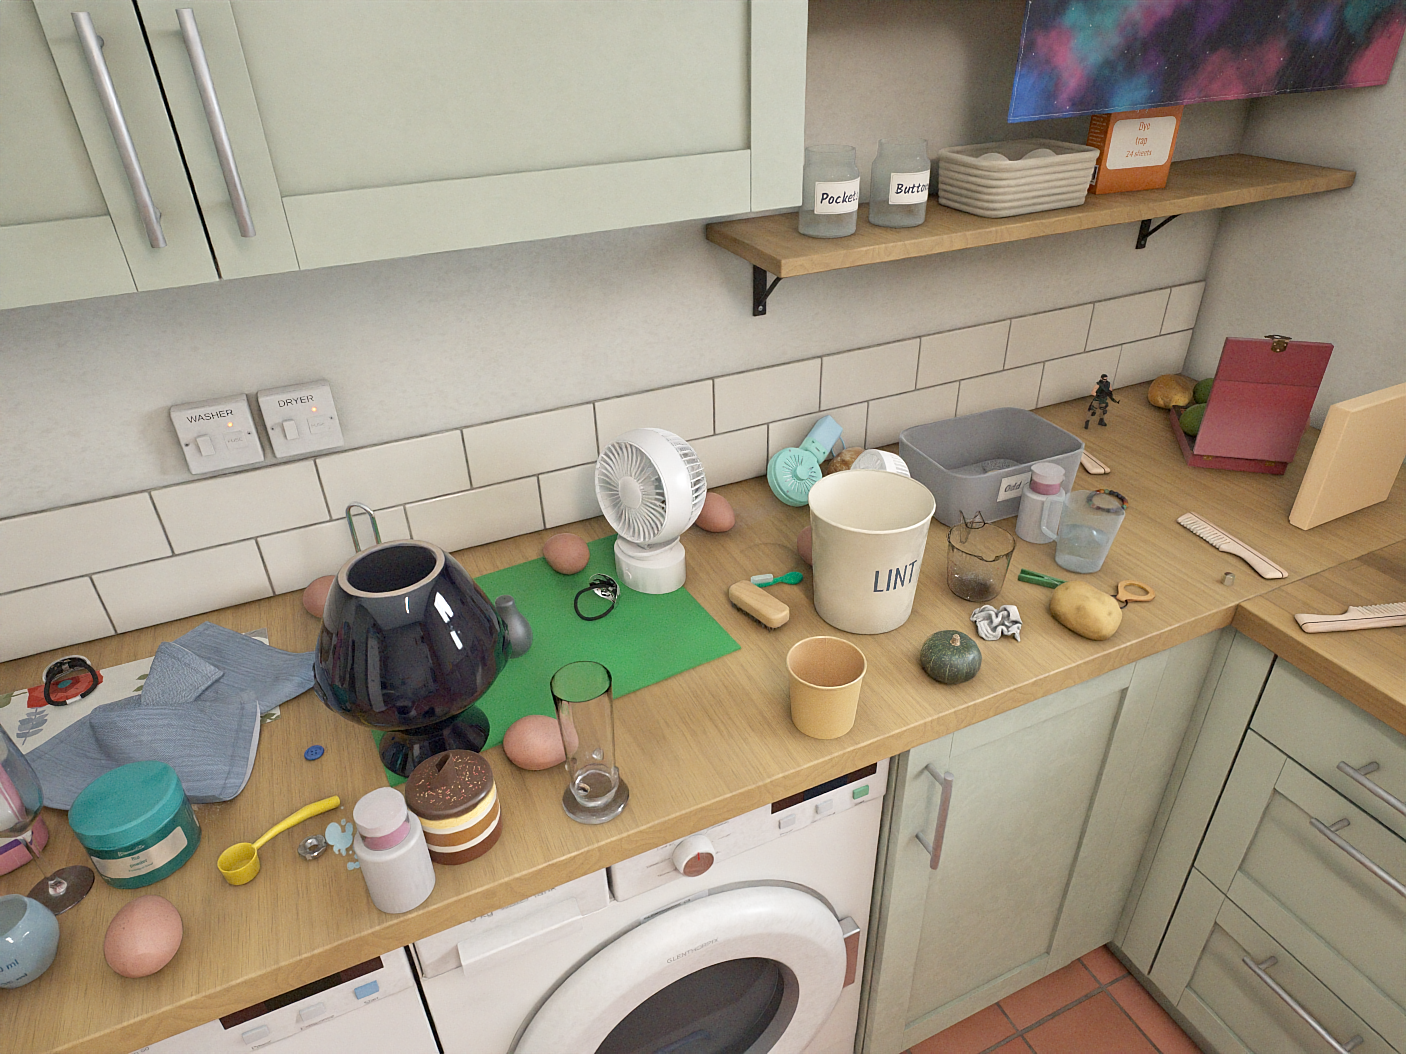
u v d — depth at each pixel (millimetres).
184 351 1088
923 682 1089
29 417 1053
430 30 780
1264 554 1306
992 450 1561
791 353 1462
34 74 685
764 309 1397
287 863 886
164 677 1091
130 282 768
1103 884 1513
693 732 1026
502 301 1223
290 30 739
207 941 815
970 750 1152
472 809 854
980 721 1083
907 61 1306
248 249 794
